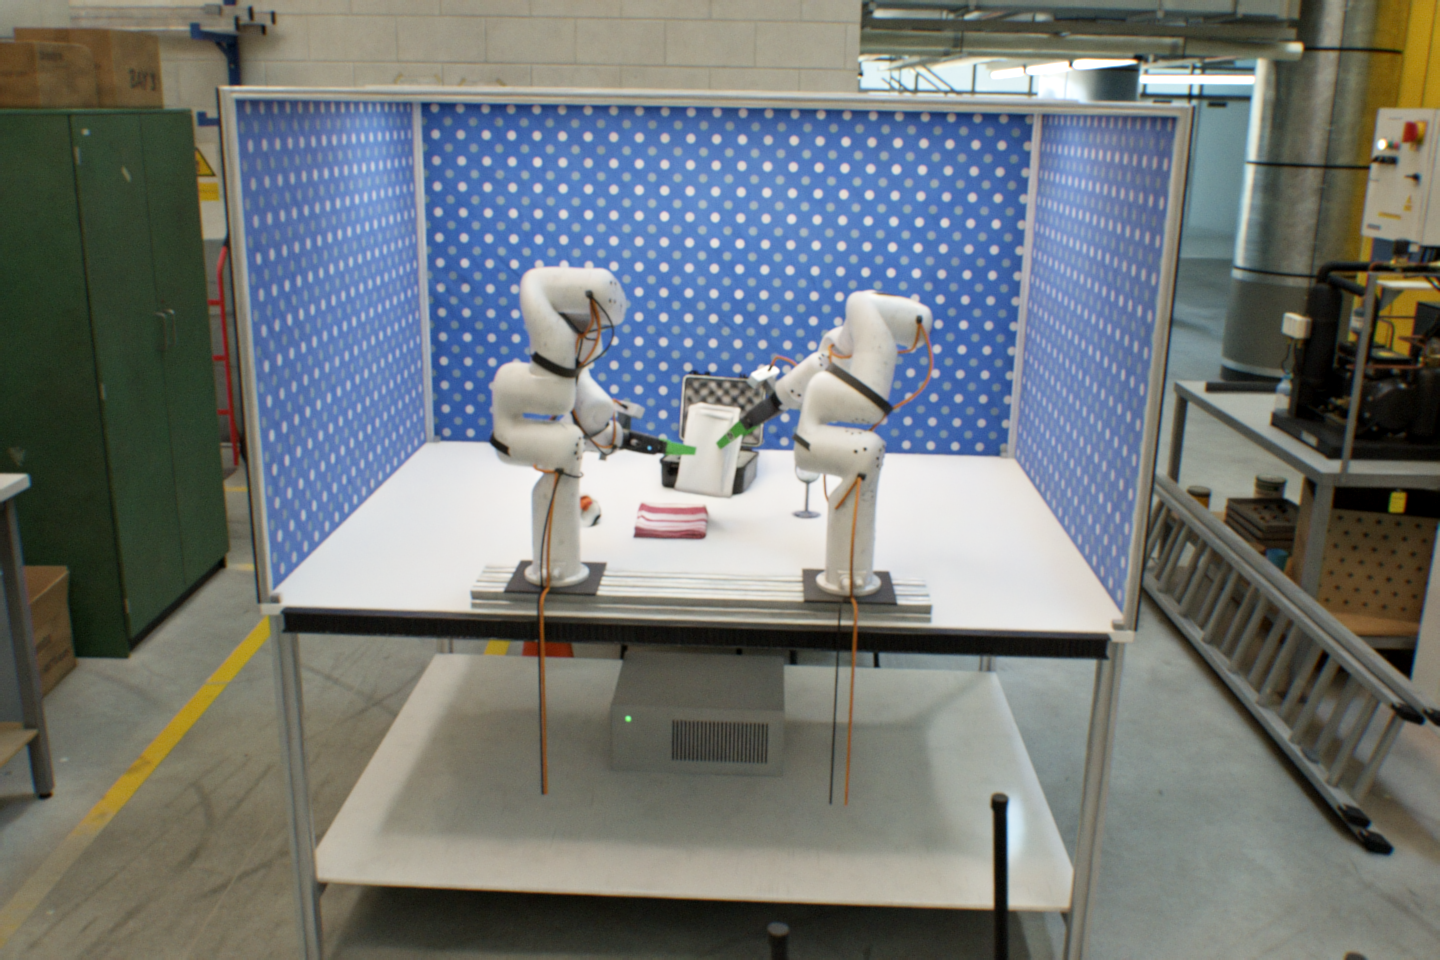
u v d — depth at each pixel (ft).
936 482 11.361
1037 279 11.362
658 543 9.637
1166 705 13.745
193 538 15.968
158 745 12.461
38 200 12.990
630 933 9.782
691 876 9.189
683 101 7.368
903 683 12.370
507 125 11.583
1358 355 12.811
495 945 9.605
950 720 11.631
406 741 11.053
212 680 13.895
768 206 11.689
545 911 10.030
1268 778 12.240
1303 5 27.600
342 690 13.738
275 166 8.354
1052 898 8.994
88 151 13.068
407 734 11.176
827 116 11.453
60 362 13.451
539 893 10.259
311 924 9.024
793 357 12.060
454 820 9.846
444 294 12.026
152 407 14.727
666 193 11.693
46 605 13.369
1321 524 13.351
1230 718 13.465
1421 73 28.054
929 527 10.126
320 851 9.390
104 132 13.399
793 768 10.733
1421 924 10.003
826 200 11.654
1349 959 4.589
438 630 8.223
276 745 12.527
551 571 8.316
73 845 10.739
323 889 9.189
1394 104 28.346
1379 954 9.635
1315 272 28.714
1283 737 12.467
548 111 11.535
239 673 14.088
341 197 9.680
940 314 11.895
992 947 9.687
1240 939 9.809
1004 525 10.210
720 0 21.088
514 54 21.345
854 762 10.850
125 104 14.277
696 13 21.146
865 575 8.244
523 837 9.637
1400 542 13.920
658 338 12.061
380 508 10.337
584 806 10.085
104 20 19.832
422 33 21.260
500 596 8.290
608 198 11.726
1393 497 13.215
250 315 7.866
